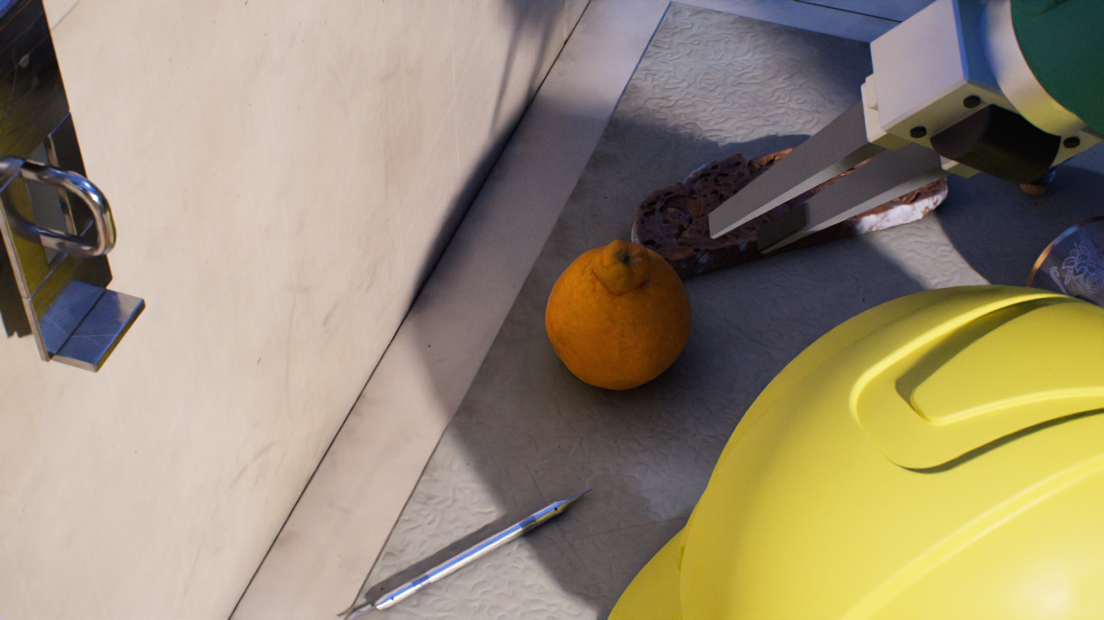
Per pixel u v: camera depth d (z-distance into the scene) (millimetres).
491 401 836
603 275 793
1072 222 930
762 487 625
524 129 985
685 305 820
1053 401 613
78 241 490
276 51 655
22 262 477
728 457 650
